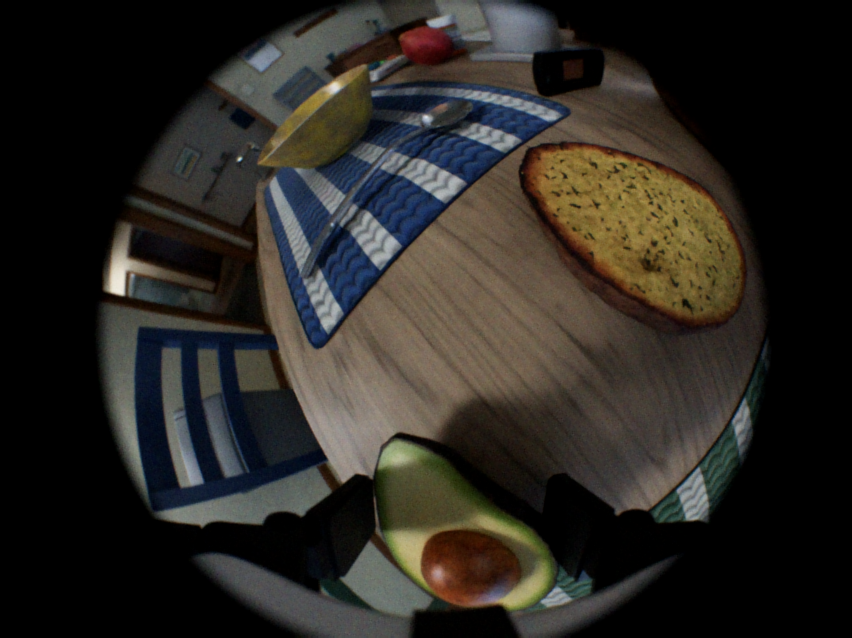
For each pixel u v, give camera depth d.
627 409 0.064
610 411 0.067
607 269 0.059
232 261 2.371
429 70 0.153
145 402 0.135
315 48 0.521
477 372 0.092
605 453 0.064
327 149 0.134
